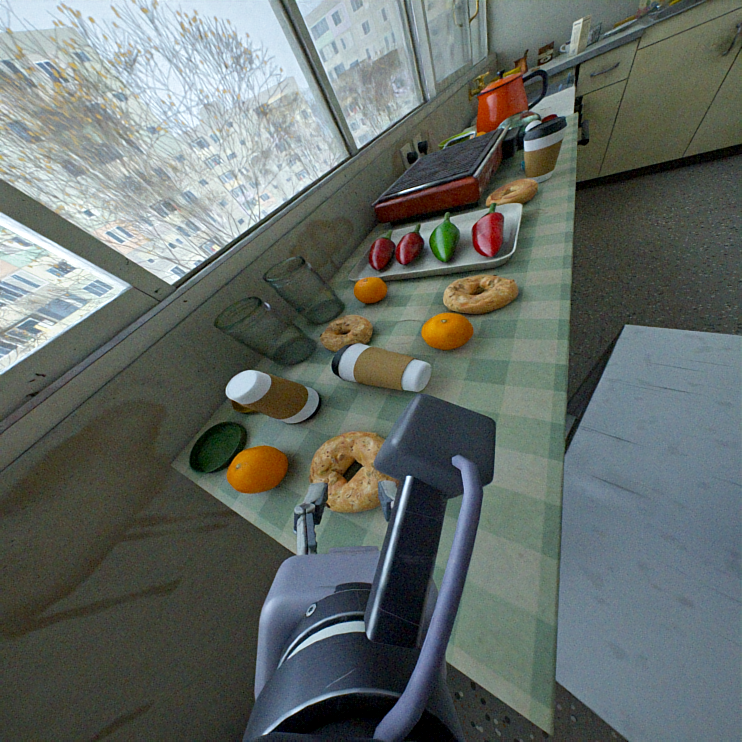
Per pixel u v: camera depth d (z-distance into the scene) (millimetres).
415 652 57
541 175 500
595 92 1418
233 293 411
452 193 522
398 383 257
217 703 494
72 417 280
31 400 260
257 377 249
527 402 232
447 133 1101
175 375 358
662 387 350
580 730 519
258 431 336
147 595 366
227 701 513
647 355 385
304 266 529
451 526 191
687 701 202
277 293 482
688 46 1206
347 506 207
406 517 58
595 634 238
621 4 1367
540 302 305
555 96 963
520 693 133
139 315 328
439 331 274
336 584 78
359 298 424
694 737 192
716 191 1378
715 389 327
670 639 222
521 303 315
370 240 652
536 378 244
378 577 56
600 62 1321
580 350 1061
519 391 241
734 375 329
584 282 1296
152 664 384
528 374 249
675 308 1031
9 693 269
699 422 311
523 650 142
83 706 322
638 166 1650
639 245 1325
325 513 232
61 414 278
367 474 216
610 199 1683
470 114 1338
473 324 321
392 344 353
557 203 439
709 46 1191
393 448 56
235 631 506
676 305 1038
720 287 1020
